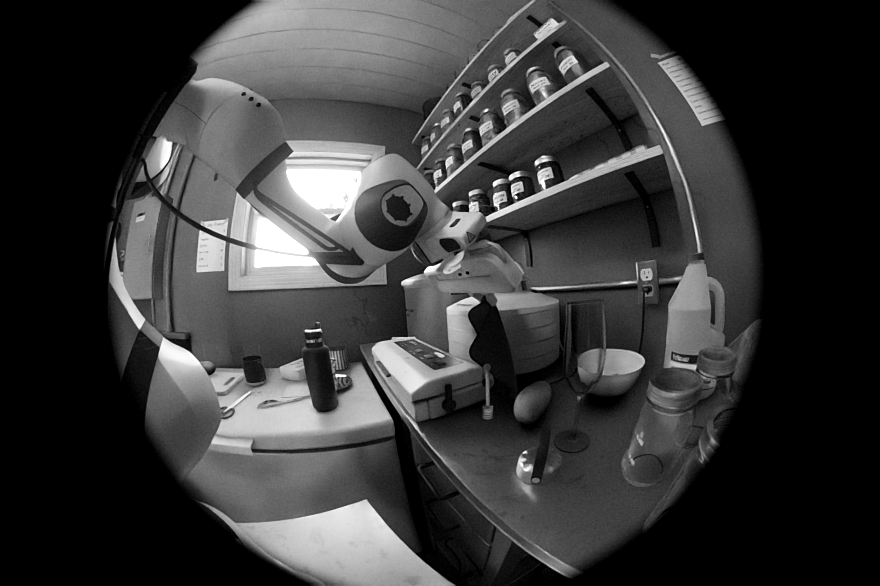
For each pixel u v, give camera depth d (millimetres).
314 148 950
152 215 409
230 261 732
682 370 117
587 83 276
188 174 581
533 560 227
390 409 1043
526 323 461
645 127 298
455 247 298
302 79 751
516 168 732
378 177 264
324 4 308
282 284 857
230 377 494
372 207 225
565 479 154
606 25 199
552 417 301
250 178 172
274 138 175
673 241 307
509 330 465
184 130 87
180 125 78
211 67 300
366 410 470
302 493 295
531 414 278
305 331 461
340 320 983
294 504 273
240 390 452
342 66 752
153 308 452
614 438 188
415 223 255
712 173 160
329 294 970
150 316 437
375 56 733
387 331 1083
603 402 292
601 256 510
